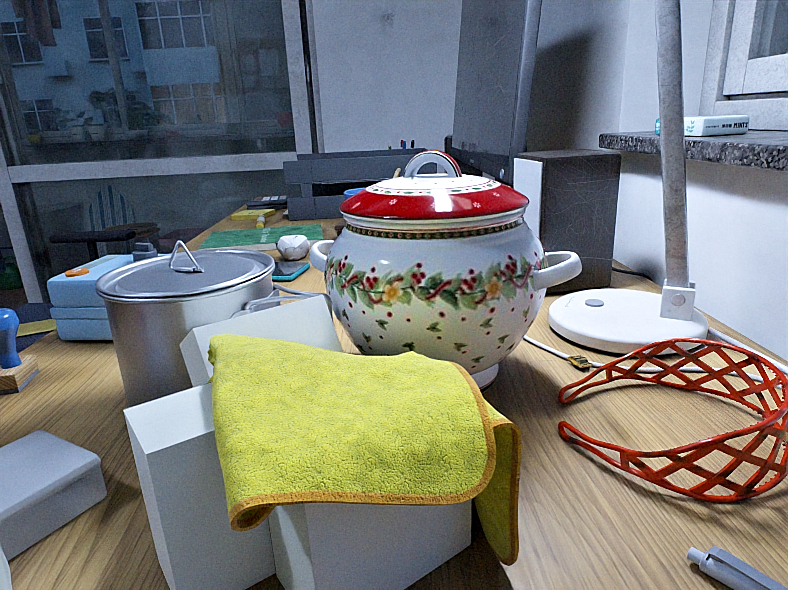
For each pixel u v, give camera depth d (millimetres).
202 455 218
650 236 679
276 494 180
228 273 384
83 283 522
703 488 284
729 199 521
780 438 285
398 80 1514
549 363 451
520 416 375
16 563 268
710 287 559
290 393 231
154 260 430
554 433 353
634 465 300
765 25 643
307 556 207
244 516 190
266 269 379
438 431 213
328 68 1500
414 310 336
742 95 683
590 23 829
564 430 349
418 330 342
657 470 292
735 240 516
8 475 338
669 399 387
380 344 363
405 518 230
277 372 241
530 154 606
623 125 749
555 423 365
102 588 251
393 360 260
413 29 1473
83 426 390
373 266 346
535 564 252
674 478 305
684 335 450
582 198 582
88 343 544
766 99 615
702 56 723
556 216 584
